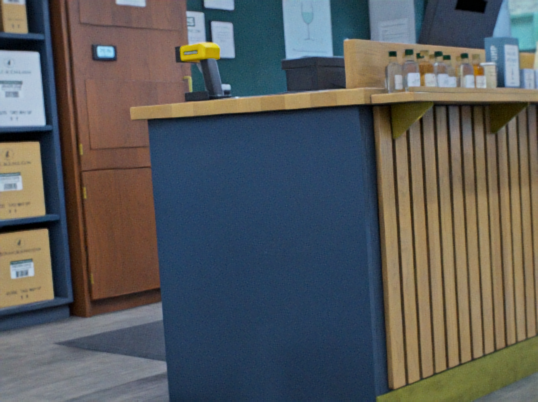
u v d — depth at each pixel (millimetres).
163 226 2548
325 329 2252
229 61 5276
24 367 3117
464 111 2427
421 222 2286
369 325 2173
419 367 2299
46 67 3890
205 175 2435
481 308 2509
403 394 2256
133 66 4134
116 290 4075
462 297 2428
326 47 5900
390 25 6140
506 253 2595
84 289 3976
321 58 2284
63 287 3976
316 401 2292
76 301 4016
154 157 2541
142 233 4179
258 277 2362
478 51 2511
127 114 4106
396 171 2211
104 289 4028
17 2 3825
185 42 4358
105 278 4031
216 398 2496
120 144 4079
